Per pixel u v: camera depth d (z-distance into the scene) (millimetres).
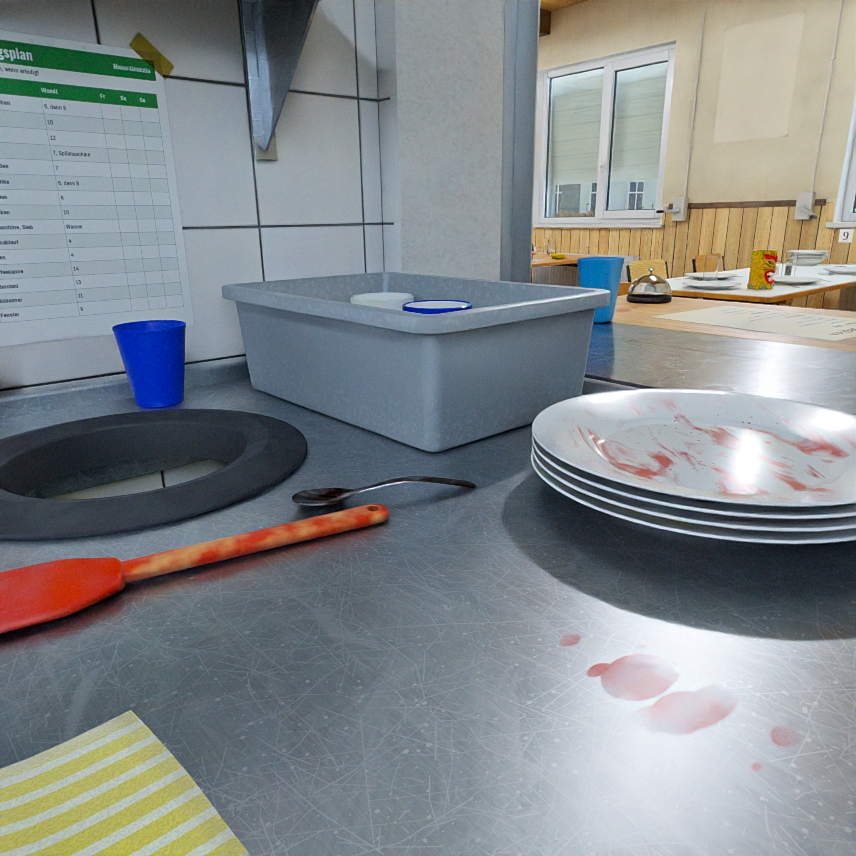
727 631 334
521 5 1068
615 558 404
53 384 768
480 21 982
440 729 273
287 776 253
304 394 717
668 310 1226
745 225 4742
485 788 246
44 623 350
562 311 619
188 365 838
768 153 4543
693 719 277
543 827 230
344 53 903
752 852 222
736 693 292
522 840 226
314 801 242
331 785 248
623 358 841
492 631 336
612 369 784
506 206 1151
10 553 424
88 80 727
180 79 785
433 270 1024
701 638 329
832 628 336
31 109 701
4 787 247
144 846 226
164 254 811
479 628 338
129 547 428
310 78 881
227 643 330
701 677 302
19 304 729
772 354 847
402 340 566
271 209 884
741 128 4642
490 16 991
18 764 258
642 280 1326
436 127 972
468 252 1060
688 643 325
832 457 476
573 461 440
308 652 322
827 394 665
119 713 286
